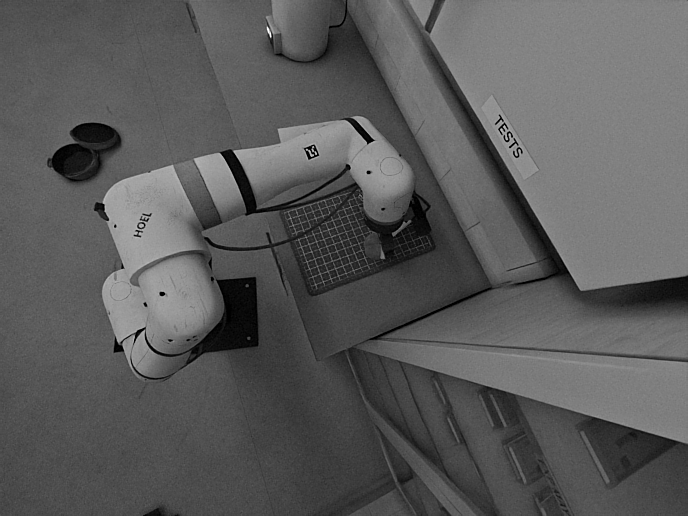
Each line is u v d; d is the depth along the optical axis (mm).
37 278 1594
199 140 1953
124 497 1370
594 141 264
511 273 776
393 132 1059
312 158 550
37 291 1575
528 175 336
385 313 865
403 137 1058
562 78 272
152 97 2004
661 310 259
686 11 192
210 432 1486
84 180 1781
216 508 1400
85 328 1552
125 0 2218
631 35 219
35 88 1918
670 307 257
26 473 1352
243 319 1650
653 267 254
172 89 2042
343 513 1402
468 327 504
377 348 850
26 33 2029
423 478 841
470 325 514
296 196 940
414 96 915
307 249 889
